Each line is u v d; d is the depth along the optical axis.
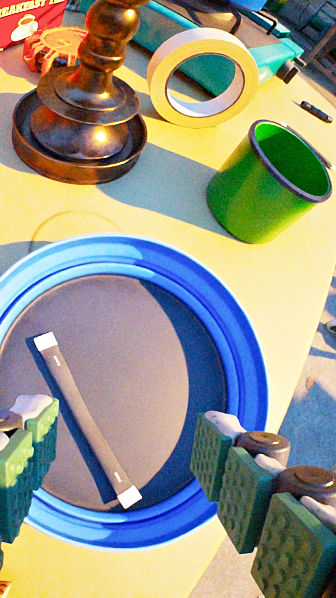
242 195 0.238
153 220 0.246
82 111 0.194
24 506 0.059
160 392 0.192
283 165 0.277
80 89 0.191
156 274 0.214
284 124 0.413
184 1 0.323
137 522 0.151
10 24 0.231
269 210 0.235
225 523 0.066
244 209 0.245
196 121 0.307
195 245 0.254
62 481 0.151
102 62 0.171
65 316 0.187
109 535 0.135
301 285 0.291
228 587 0.756
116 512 0.154
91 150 0.226
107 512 0.152
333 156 0.456
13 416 0.071
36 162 0.212
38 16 0.255
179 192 0.270
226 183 0.248
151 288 0.220
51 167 0.213
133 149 0.256
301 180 0.271
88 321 0.191
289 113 0.451
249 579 0.790
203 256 0.253
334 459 1.109
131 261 0.212
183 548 0.162
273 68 0.386
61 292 0.192
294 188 0.208
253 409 0.196
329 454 1.108
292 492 0.051
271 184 0.216
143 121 0.258
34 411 0.078
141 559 0.150
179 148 0.294
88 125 0.217
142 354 0.196
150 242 0.197
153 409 0.186
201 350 0.217
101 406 0.174
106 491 0.158
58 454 0.156
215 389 0.210
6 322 0.164
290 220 0.245
